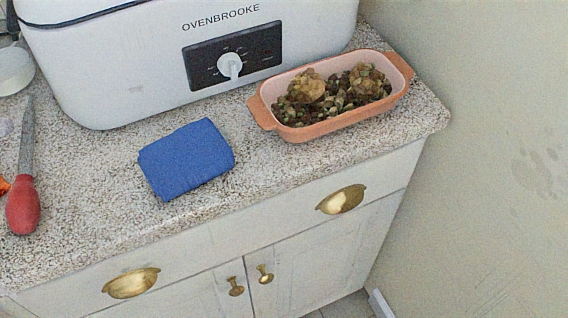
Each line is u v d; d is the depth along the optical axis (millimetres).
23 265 535
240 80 674
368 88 639
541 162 564
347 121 640
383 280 1271
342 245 957
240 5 565
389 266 1196
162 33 546
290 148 646
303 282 1039
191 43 578
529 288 664
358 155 653
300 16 622
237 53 618
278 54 653
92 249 552
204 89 653
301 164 629
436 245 918
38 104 706
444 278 928
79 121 620
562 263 577
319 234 849
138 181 614
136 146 650
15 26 567
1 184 572
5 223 572
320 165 631
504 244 697
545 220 589
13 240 556
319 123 608
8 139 661
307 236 831
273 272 900
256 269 846
